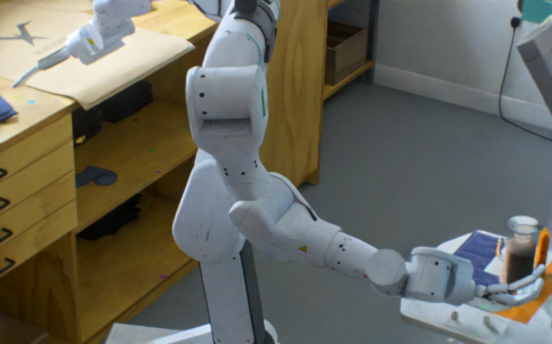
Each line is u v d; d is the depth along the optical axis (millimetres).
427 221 4644
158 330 3393
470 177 4939
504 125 5336
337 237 2582
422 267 2523
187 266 4288
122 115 4211
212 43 2541
